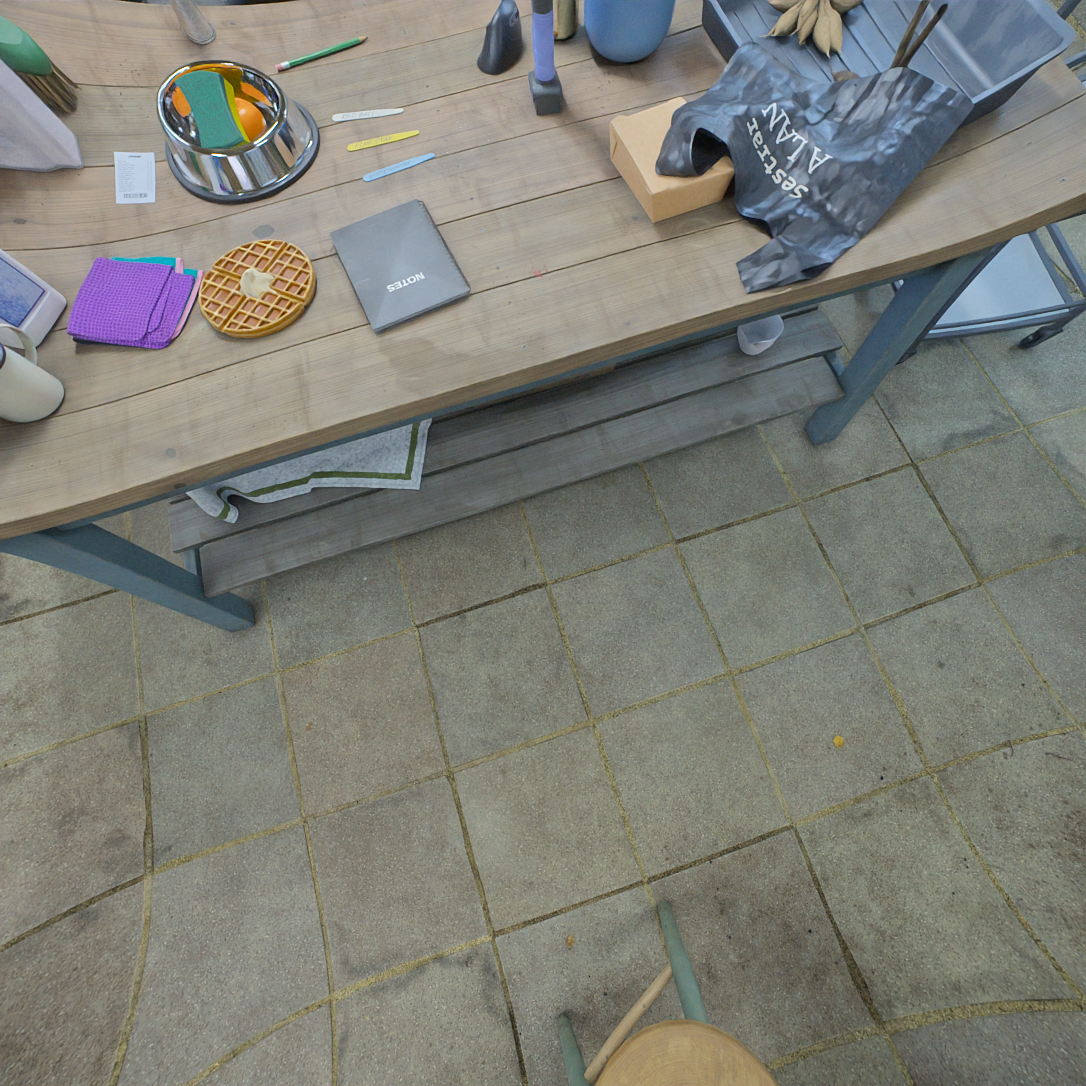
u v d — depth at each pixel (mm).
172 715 1471
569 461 1409
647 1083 751
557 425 1443
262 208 964
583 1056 1211
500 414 1459
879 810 1345
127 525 1657
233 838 1370
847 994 1235
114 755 1443
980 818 1334
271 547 1359
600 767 1399
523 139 997
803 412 1705
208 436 817
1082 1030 1238
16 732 1474
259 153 936
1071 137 936
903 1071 1207
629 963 1260
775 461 1656
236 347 868
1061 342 1757
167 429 823
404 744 1431
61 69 1058
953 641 1469
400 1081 1213
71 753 1450
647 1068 755
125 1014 1281
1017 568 1527
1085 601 1494
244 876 1341
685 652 1484
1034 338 1711
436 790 1395
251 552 1356
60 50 1069
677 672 1468
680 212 921
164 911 1327
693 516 1608
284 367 852
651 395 1463
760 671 1462
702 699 1445
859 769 1377
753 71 962
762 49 988
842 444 1666
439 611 1541
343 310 884
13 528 798
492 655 1497
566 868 1329
